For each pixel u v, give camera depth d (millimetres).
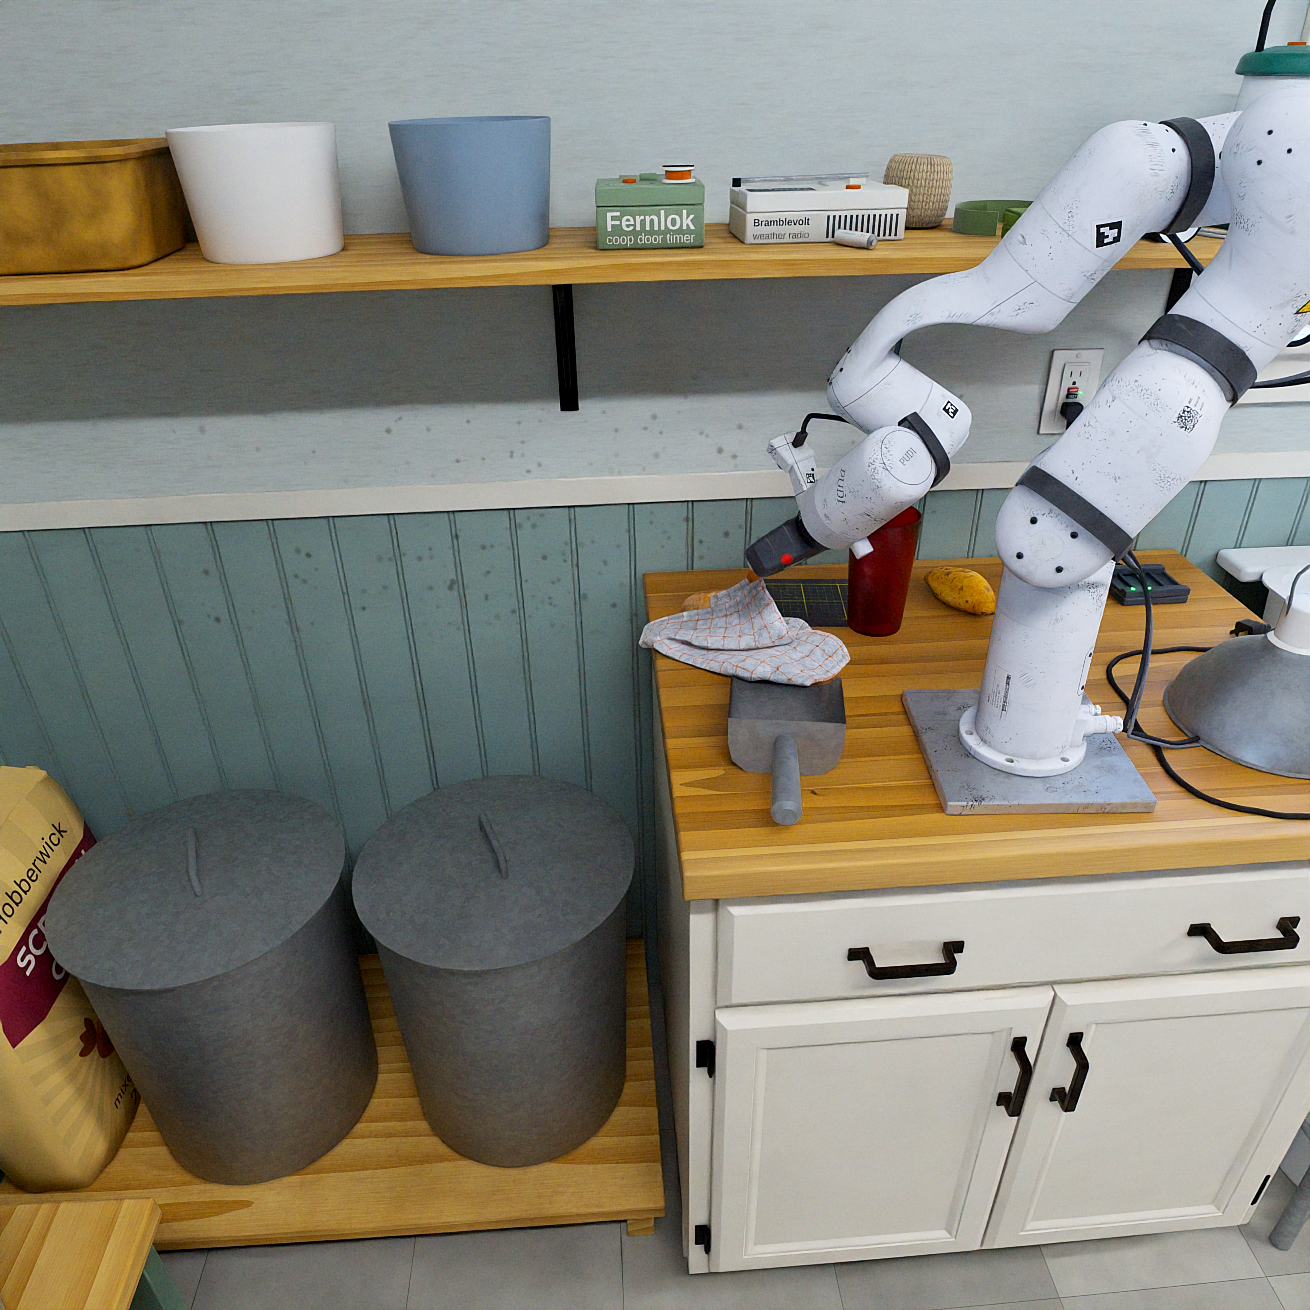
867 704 1106
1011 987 1048
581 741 1554
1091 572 796
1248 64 1019
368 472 1307
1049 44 1103
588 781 1596
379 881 1276
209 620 1402
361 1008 1441
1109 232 760
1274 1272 1378
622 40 1075
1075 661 916
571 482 1325
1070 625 892
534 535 1369
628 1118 1471
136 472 1285
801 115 1124
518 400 1271
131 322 1190
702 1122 1133
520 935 1192
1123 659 1180
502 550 1377
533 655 1468
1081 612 887
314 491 1308
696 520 1374
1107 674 1144
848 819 938
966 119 1137
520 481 1321
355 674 1464
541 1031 1255
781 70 1100
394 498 1320
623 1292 1378
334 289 954
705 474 1333
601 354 1249
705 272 969
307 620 1412
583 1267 1409
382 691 1482
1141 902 967
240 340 1210
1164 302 1261
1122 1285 1370
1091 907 965
